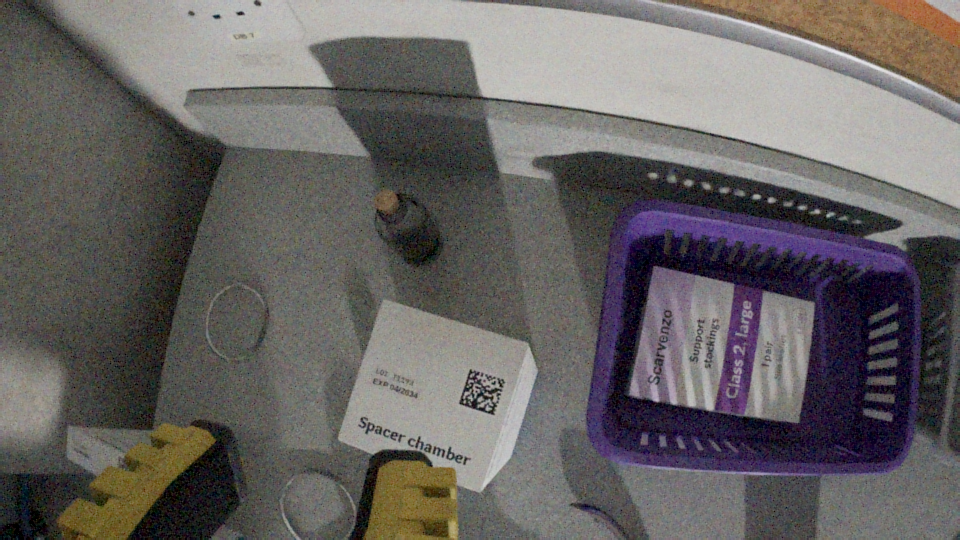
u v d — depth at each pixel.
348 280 0.439
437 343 0.239
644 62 0.288
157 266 0.532
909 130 0.250
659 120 0.346
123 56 0.351
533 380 0.370
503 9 0.269
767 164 0.332
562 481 0.381
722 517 0.357
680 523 0.361
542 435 0.391
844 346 0.375
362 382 0.238
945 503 0.318
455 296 0.426
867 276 0.354
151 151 0.484
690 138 0.342
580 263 0.421
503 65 0.325
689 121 0.337
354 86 0.382
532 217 0.435
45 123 0.318
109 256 0.447
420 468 0.102
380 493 0.095
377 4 0.279
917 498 0.328
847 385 0.367
